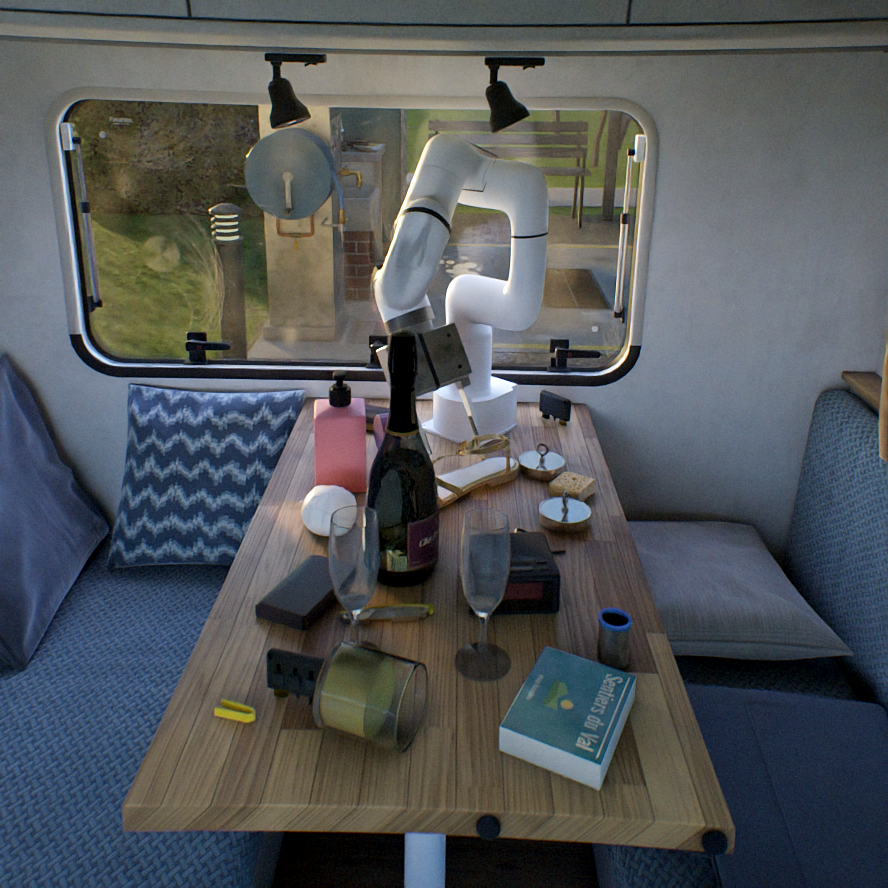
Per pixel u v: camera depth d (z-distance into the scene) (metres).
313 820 0.862
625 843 0.857
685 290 1.701
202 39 1.334
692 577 1.547
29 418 1.726
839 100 1.598
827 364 1.734
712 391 1.757
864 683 1.473
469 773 0.892
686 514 1.833
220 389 1.788
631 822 0.850
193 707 0.975
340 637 1.079
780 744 1.255
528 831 0.857
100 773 1.274
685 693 1.003
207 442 1.699
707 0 1.275
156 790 0.877
